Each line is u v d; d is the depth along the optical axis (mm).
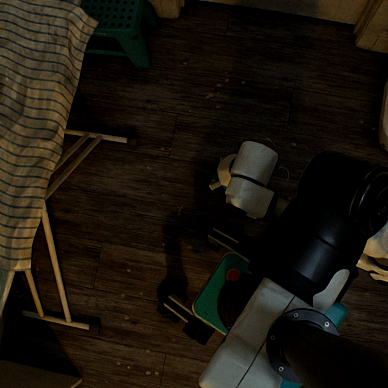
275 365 516
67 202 1814
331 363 238
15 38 978
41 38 974
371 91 1797
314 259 519
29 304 1774
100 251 1784
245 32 1857
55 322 1735
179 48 1865
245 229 1761
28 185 929
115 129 1838
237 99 1824
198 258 1758
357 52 1820
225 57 1849
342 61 1819
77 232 1797
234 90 1829
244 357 527
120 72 1867
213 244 1678
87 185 1817
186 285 1748
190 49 1861
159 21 1885
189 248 1764
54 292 1774
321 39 1835
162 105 1839
